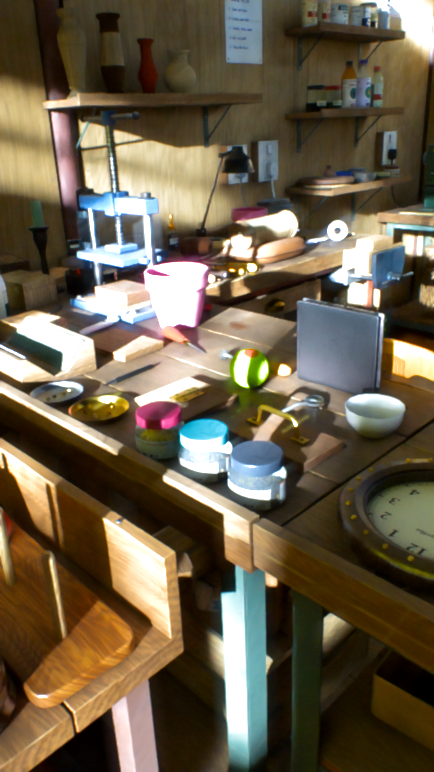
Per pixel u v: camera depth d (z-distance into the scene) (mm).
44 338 1216
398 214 3236
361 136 3076
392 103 3248
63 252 2111
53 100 1945
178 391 1029
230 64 2416
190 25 2240
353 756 742
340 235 2397
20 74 1858
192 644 1178
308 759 757
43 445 973
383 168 3342
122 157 2180
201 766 1095
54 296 1627
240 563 690
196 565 1517
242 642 783
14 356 1078
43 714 543
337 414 953
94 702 557
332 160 3015
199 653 1169
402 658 842
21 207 1966
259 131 2619
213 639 1116
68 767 1287
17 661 578
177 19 2195
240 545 679
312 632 676
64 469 2069
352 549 640
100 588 688
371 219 3385
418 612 528
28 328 1268
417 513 695
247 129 2567
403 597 544
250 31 2442
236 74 2450
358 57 2956
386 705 768
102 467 854
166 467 767
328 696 1216
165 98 1997
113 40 1902
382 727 775
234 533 681
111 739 1343
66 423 894
